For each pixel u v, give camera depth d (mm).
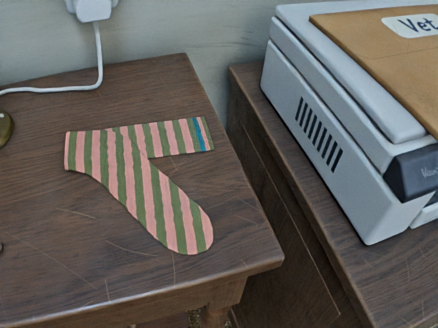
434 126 339
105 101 517
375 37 441
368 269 415
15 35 508
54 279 349
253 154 651
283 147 533
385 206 377
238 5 592
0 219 387
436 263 421
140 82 548
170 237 384
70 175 432
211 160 457
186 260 371
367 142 383
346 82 396
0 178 423
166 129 484
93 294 342
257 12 613
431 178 352
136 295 345
